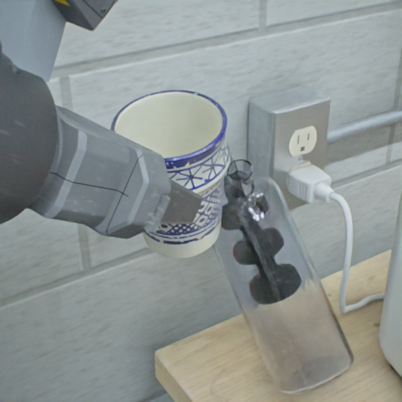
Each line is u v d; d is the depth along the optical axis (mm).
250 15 620
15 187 322
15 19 332
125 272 669
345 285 666
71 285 639
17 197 327
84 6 322
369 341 704
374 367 671
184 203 433
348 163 786
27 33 328
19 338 632
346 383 653
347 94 735
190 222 448
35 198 356
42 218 590
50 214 353
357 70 728
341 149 769
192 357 685
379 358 682
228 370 669
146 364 742
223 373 665
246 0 611
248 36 629
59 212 353
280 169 663
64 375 682
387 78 760
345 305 755
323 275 852
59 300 638
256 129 660
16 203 330
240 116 665
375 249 890
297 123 649
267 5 626
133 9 553
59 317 647
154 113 493
